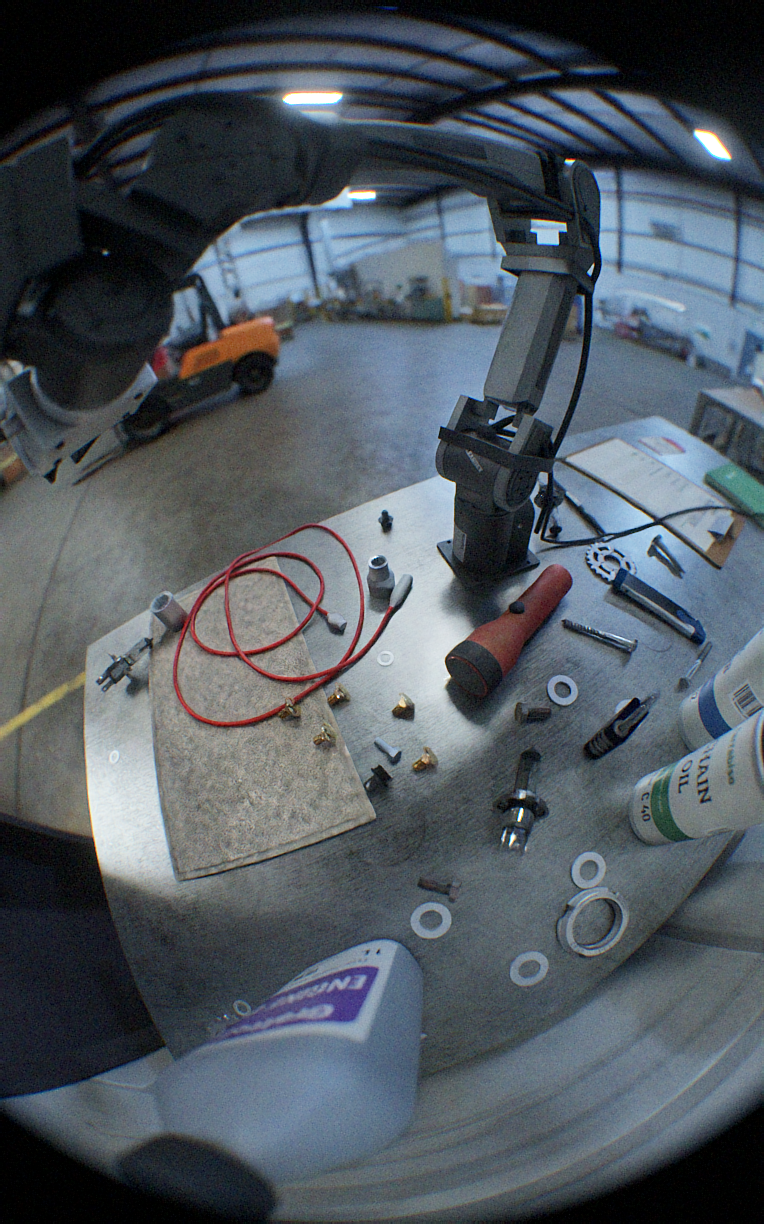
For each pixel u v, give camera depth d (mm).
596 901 178
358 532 454
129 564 2084
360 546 436
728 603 305
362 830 245
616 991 122
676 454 528
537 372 222
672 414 2784
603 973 137
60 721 1376
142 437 3760
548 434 254
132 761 297
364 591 390
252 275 12272
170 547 2096
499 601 358
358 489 2128
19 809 1059
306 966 179
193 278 2591
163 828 254
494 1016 136
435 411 2829
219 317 3161
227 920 203
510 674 307
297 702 315
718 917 112
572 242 128
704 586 327
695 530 381
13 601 2244
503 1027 128
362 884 219
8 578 2593
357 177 75
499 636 279
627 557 365
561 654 310
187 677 348
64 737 1314
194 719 316
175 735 307
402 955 163
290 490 2249
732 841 179
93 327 64
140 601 1818
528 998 140
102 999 242
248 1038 60
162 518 2375
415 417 2776
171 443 3596
